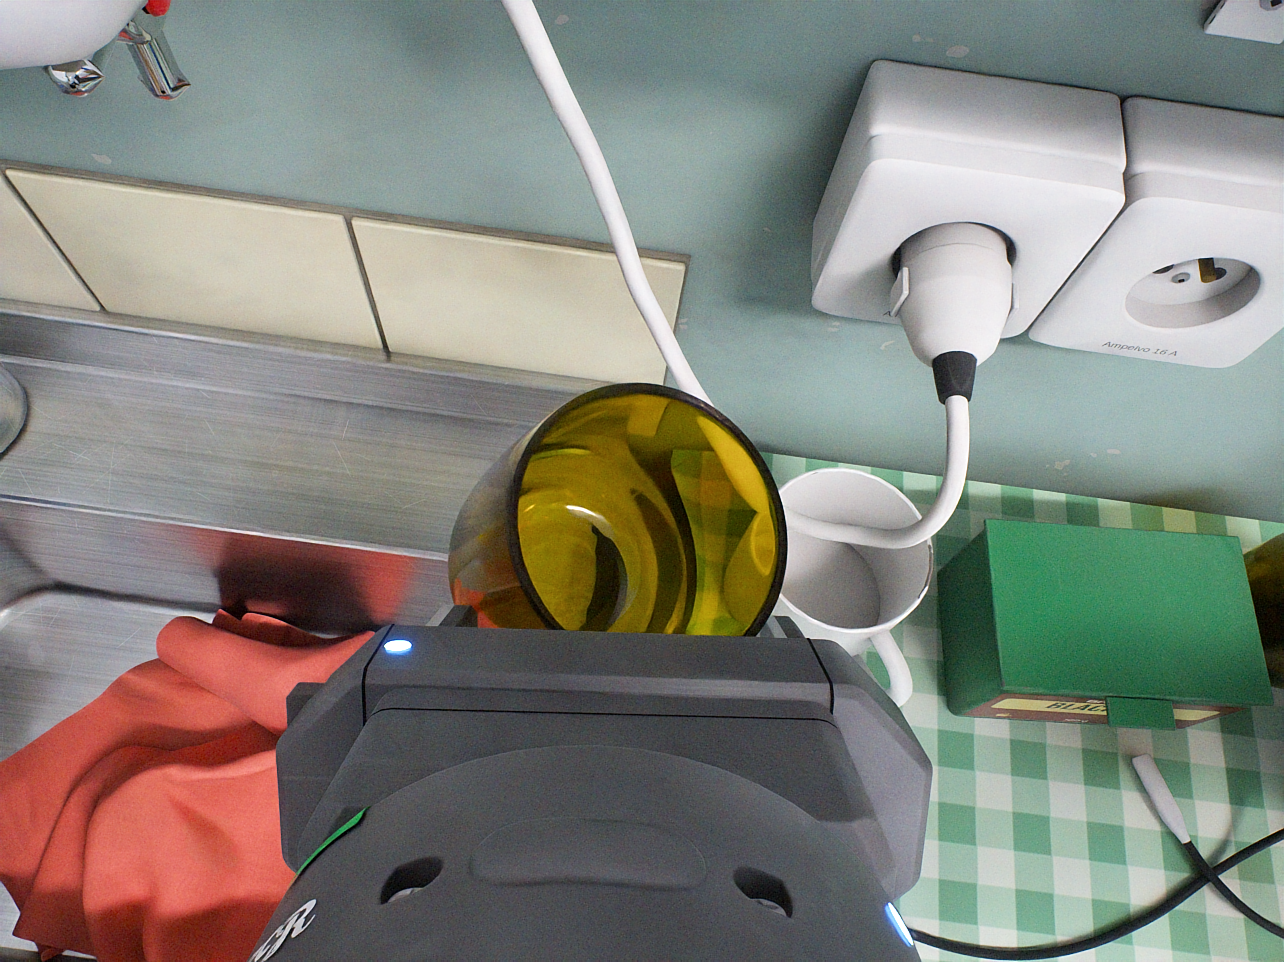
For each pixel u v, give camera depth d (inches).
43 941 21.43
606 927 3.28
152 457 21.12
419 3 12.75
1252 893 19.62
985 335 12.52
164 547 21.87
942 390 12.54
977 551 19.58
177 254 18.15
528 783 4.21
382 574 21.85
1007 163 12.04
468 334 19.46
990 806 19.93
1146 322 14.27
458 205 16.33
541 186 15.67
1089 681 18.07
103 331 20.34
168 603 24.99
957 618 20.36
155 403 21.63
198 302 19.59
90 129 15.68
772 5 12.17
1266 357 17.54
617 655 7.23
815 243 14.99
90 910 20.94
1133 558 19.12
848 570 21.55
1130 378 18.64
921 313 12.74
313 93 14.41
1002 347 18.21
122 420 21.41
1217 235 12.34
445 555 20.75
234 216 16.91
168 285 19.15
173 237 17.68
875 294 14.25
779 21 12.37
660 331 13.44
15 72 14.73
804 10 12.18
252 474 21.13
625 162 14.96
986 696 18.90
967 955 18.68
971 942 18.89
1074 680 18.05
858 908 4.08
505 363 20.32
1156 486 22.46
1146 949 19.06
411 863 3.85
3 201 17.25
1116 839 19.85
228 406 21.72
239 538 20.98
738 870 3.80
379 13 12.97
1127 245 12.70
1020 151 12.20
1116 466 21.82
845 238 13.24
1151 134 12.40
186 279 18.88
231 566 22.42
